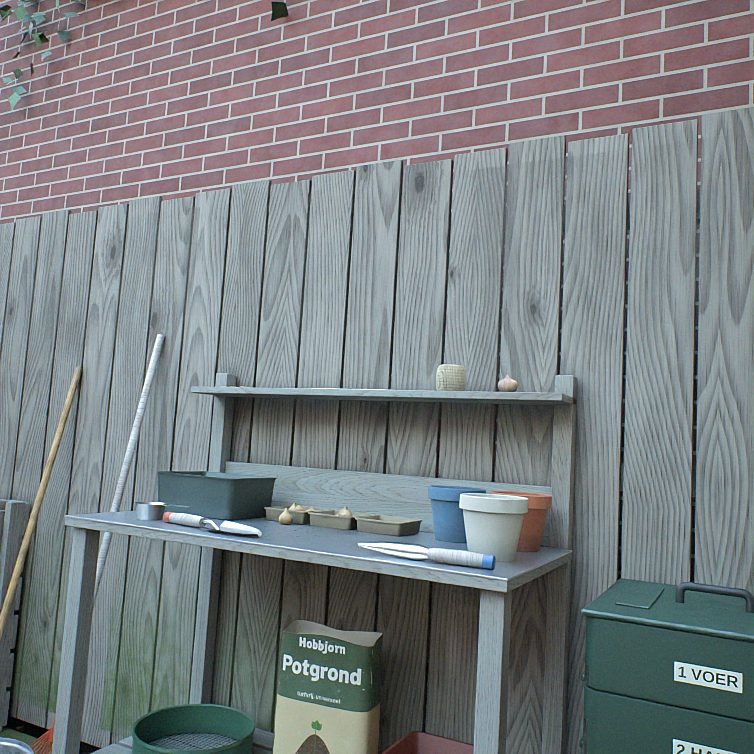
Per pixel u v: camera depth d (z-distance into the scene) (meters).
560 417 1.711
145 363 2.442
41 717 2.472
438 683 1.829
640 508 1.653
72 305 2.641
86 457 2.516
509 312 1.854
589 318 1.757
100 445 2.490
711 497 1.587
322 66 2.532
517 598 1.760
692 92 1.937
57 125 3.183
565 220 1.815
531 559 1.474
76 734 1.718
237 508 1.864
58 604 2.506
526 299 1.837
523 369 1.819
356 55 2.469
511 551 1.425
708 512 1.587
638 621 1.209
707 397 1.614
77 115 3.126
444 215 1.973
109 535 2.201
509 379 1.729
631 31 2.033
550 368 1.788
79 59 3.164
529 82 2.160
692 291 1.654
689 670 1.169
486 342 1.874
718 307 1.625
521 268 1.853
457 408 1.890
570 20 2.122
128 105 2.980
